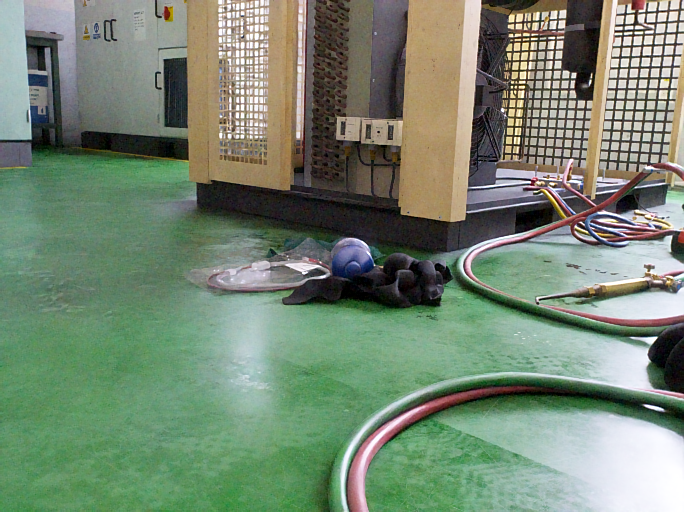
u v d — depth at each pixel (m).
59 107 5.057
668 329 0.808
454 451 0.594
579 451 0.603
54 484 0.519
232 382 0.730
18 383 0.706
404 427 0.628
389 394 0.713
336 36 1.786
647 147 3.508
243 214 1.969
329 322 0.957
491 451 0.597
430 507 0.507
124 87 4.534
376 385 0.736
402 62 1.848
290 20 1.758
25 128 3.258
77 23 4.880
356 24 1.733
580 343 0.905
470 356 0.839
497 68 2.180
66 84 5.377
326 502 0.508
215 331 0.899
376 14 1.701
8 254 1.321
